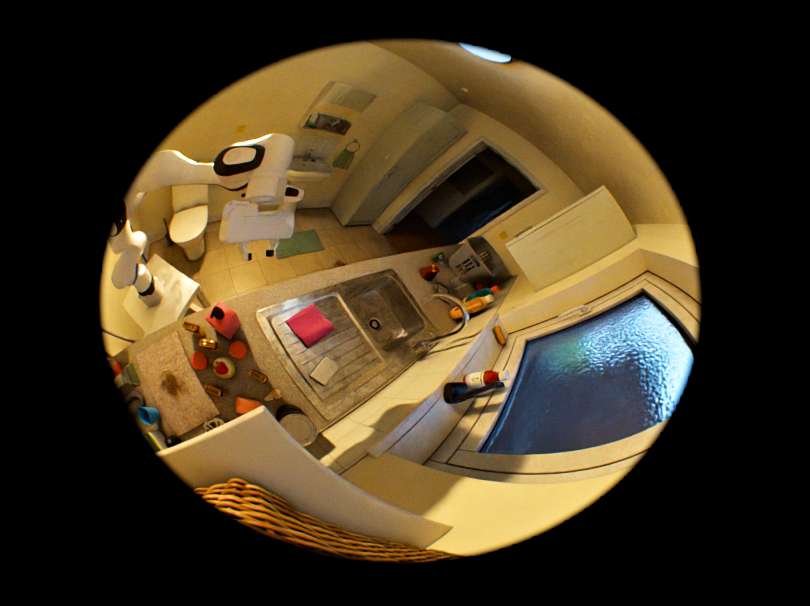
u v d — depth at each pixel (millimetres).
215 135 392
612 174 346
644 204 236
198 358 347
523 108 461
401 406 493
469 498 108
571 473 88
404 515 63
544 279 793
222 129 387
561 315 590
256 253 1475
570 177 934
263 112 489
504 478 170
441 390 465
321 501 51
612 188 452
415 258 1280
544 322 711
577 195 1007
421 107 1002
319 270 1838
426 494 143
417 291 1129
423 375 664
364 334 799
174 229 620
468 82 459
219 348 397
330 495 58
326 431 495
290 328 628
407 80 629
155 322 336
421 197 2158
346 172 1842
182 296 485
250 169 211
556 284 735
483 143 1326
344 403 602
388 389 690
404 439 337
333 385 620
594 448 102
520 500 67
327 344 687
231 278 1239
